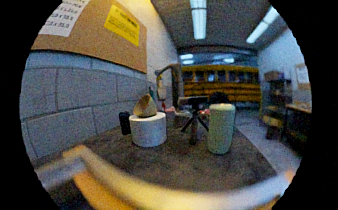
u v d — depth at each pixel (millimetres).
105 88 452
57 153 122
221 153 201
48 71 104
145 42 818
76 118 274
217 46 2360
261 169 84
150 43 969
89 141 291
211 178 133
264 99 1879
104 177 63
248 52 1914
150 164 204
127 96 648
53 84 146
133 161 212
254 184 62
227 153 201
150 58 990
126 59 582
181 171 173
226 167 150
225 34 1623
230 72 5690
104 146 274
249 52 1894
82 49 245
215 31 1622
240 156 167
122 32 482
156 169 185
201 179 138
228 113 185
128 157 229
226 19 1040
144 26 755
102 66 410
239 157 165
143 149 279
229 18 954
